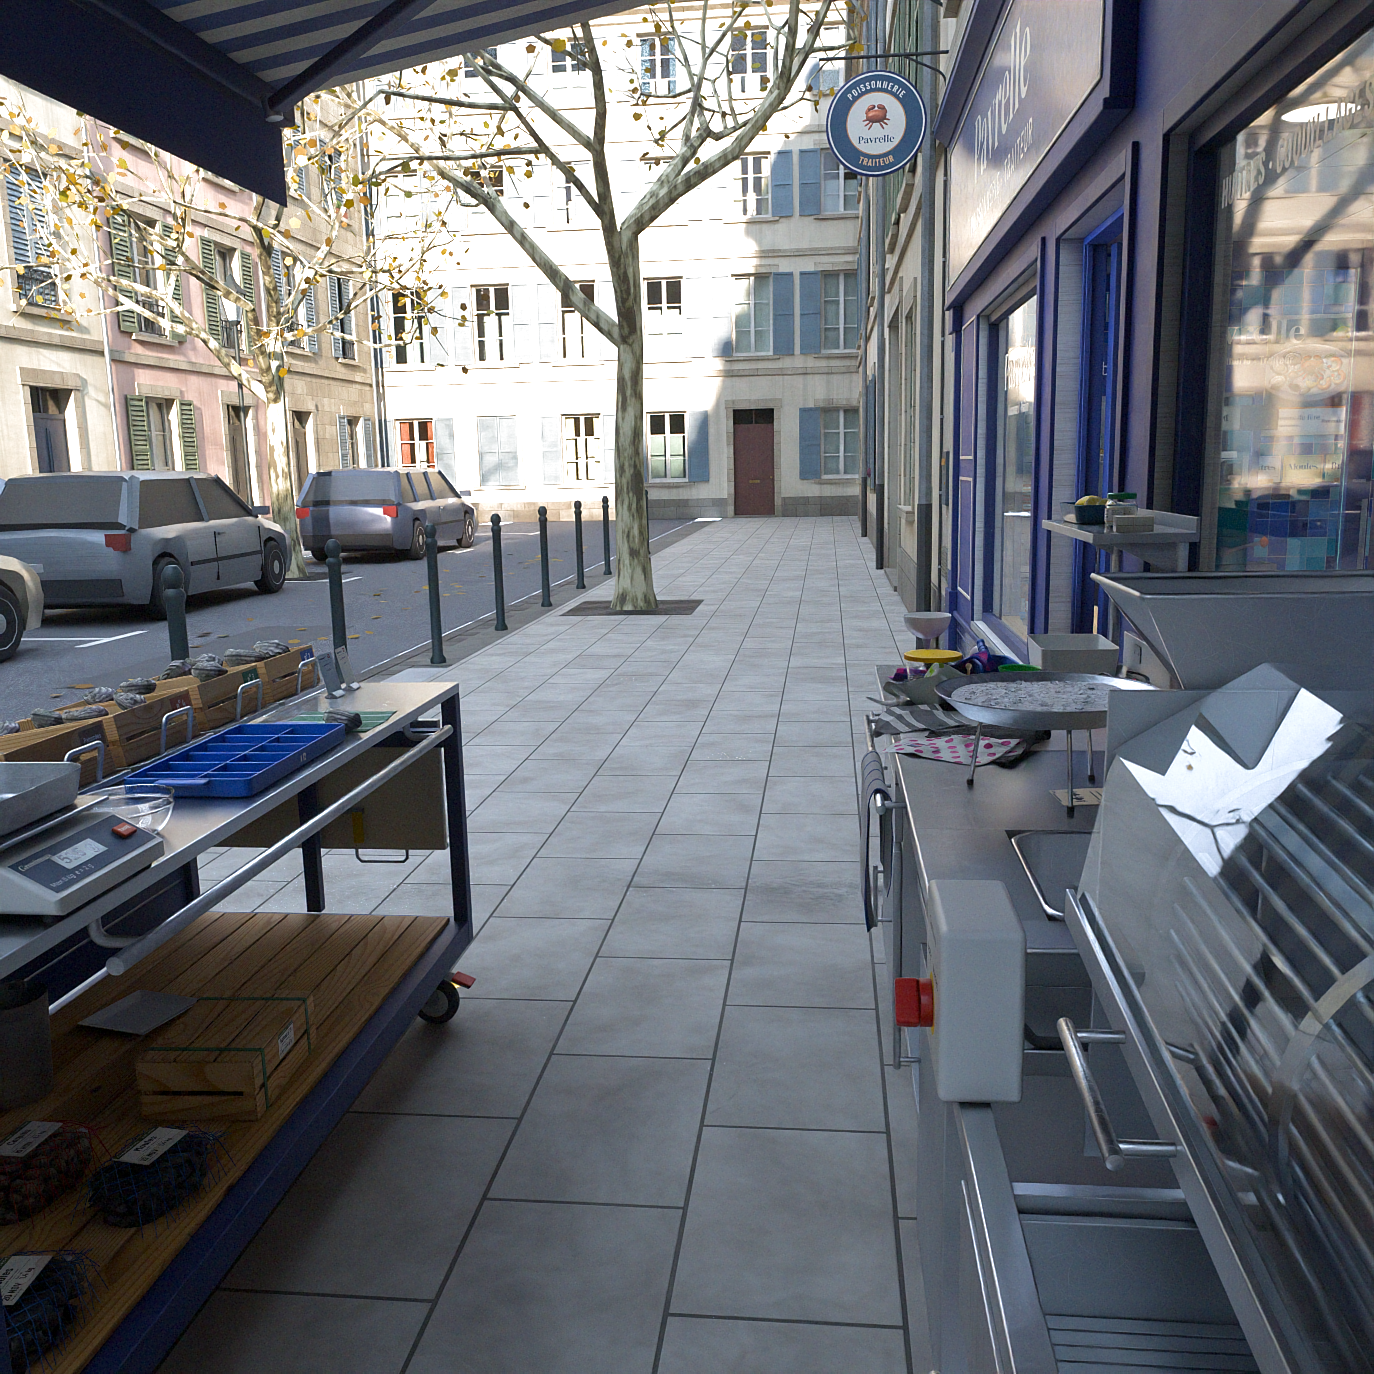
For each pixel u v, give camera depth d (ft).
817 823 15.881
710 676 27.013
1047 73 12.990
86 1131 7.092
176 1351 6.578
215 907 13.313
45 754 6.780
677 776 18.435
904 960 9.095
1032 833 5.741
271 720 8.935
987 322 20.522
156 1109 7.340
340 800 7.435
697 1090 9.189
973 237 19.566
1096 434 13.686
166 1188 6.381
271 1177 6.864
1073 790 6.425
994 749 7.210
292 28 9.219
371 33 8.844
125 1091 7.714
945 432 26.504
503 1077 9.453
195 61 9.007
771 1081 9.297
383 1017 8.778
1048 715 5.838
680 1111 8.896
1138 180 10.063
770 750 19.957
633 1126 8.709
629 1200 7.834
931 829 5.828
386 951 9.896
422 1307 6.878
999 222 16.635
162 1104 7.332
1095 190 11.431
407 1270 7.199
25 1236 6.260
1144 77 9.865
